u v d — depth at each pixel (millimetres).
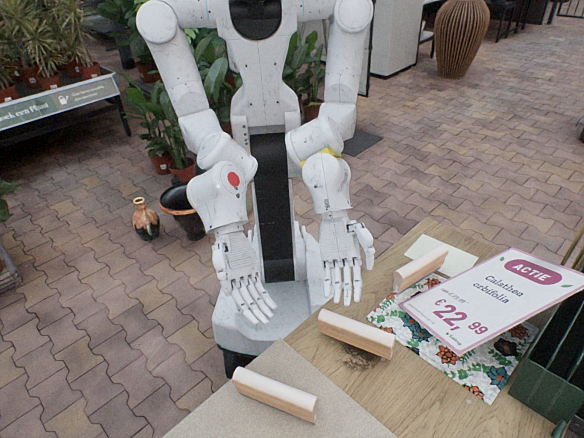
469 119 3673
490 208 2605
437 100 4059
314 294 1597
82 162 3364
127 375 1773
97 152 3497
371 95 4248
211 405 735
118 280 2243
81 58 3316
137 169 3227
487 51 5280
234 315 1534
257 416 715
